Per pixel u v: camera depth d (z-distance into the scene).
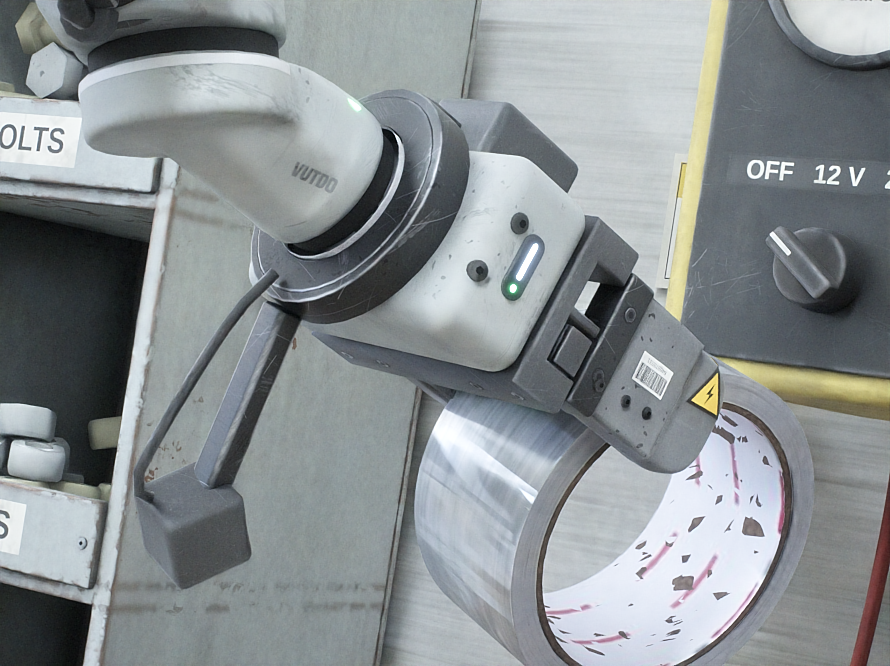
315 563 1.153
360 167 0.537
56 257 1.276
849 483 1.130
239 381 0.562
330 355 1.141
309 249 0.555
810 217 0.843
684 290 0.873
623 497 1.203
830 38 0.846
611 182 1.228
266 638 1.122
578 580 1.213
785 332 0.843
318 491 1.147
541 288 0.549
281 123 0.517
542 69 1.262
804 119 0.849
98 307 1.314
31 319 1.264
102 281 1.314
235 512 0.558
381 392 1.188
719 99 0.870
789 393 0.849
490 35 1.284
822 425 1.142
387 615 1.281
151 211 1.032
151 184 1.019
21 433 1.154
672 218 1.200
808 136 0.847
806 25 0.852
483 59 1.285
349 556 1.180
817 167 0.843
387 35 1.152
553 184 0.549
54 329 1.282
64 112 1.054
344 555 1.176
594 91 1.241
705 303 0.864
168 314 1.022
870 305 0.825
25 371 1.265
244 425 0.560
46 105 1.061
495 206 0.538
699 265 0.867
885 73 0.832
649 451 0.587
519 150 0.579
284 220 0.540
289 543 1.130
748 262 0.855
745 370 0.854
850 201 0.834
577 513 1.218
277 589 1.125
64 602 1.319
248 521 1.096
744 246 0.857
